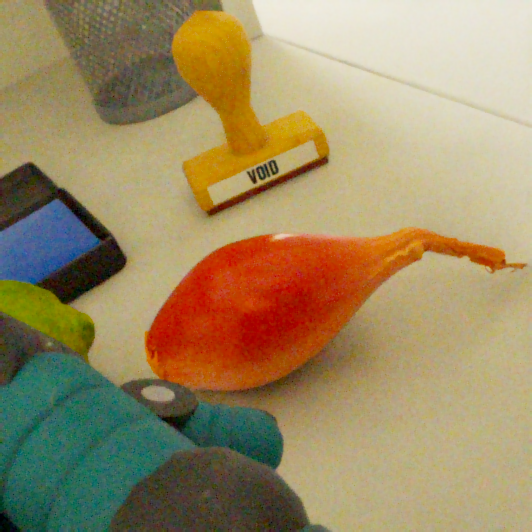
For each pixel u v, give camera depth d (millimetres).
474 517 167
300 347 199
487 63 341
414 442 189
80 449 72
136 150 392
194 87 289
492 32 365
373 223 270
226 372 201
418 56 371
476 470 177
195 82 284
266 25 484
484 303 220
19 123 489
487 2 396
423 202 270
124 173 374
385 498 179
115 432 74
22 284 221
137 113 417
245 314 194
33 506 71
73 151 419
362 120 336
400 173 291
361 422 199
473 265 235
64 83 527
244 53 281
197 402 125
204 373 204
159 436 74
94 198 362
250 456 121
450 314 221
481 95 319
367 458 190
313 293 196
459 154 288
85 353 222
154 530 64
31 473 72
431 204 268
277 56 434
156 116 418
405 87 348
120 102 449
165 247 304
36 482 71
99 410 75
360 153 313
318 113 356
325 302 198
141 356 253
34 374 78
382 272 205
